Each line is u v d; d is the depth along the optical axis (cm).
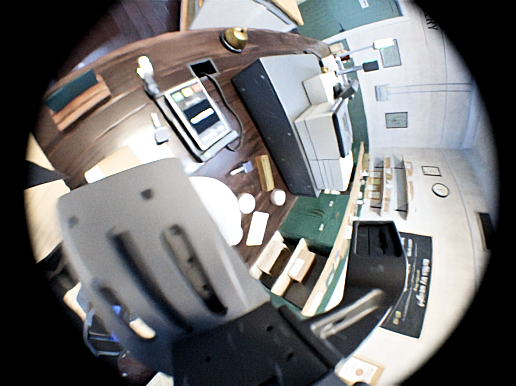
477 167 77.9
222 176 32.2
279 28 65.5
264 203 43.0
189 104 21.4
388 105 182.5
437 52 65.8
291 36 47.5
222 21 53.0
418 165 164.3
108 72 12.0
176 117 22.2
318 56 66.5
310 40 62.2
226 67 28.8
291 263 139.9
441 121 124.9
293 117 31.6
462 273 47.3
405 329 55.1
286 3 45.9
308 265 133.6
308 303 95.1
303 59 34.6
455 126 107.5
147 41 14.8
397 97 161.6
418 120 157.9
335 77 39.6
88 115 11.6
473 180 80.1
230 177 33.8
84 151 12.2
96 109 12.4
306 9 138.1
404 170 163.6
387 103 181.4
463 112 83.9
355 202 179.9
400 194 156.4
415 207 130.0
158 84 19.2
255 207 40.5
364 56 150.3
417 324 51.0
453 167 115.2
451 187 104.8
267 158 38.6
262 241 43.9
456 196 93.5
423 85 115.0
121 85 14.4
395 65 127.2
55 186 13.0
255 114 34.6
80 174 12.0
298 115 33.2
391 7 66.4
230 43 26.1
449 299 44.0
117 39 43.3
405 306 70.0
